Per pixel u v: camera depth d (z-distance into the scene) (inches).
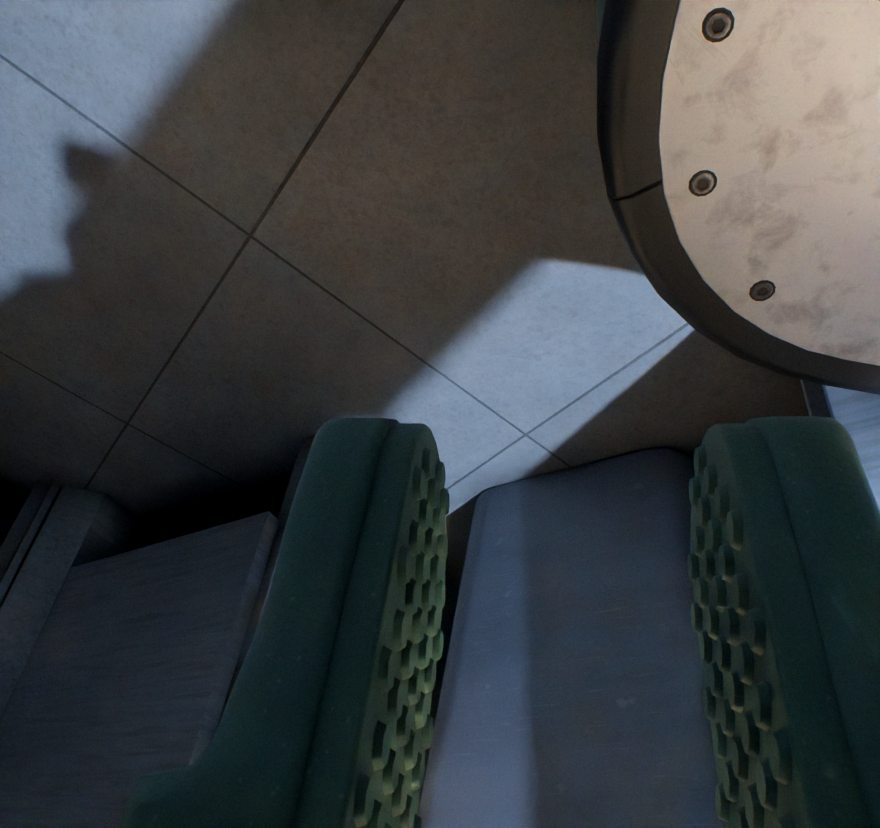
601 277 22.24
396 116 19.43
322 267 23.53
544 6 16.94
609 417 26.74
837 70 7.36
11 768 26.32
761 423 2.39
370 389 27.52
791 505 2.09
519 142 19.46
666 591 23.33
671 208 8.80
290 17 17.96
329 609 2.07
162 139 20.98
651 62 7.64
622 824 19.51
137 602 28.35
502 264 22.40
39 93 20.42
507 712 23.64
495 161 19.95
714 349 23.69
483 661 25.42
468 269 22.72
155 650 25.82
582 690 22.71
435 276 23.11
